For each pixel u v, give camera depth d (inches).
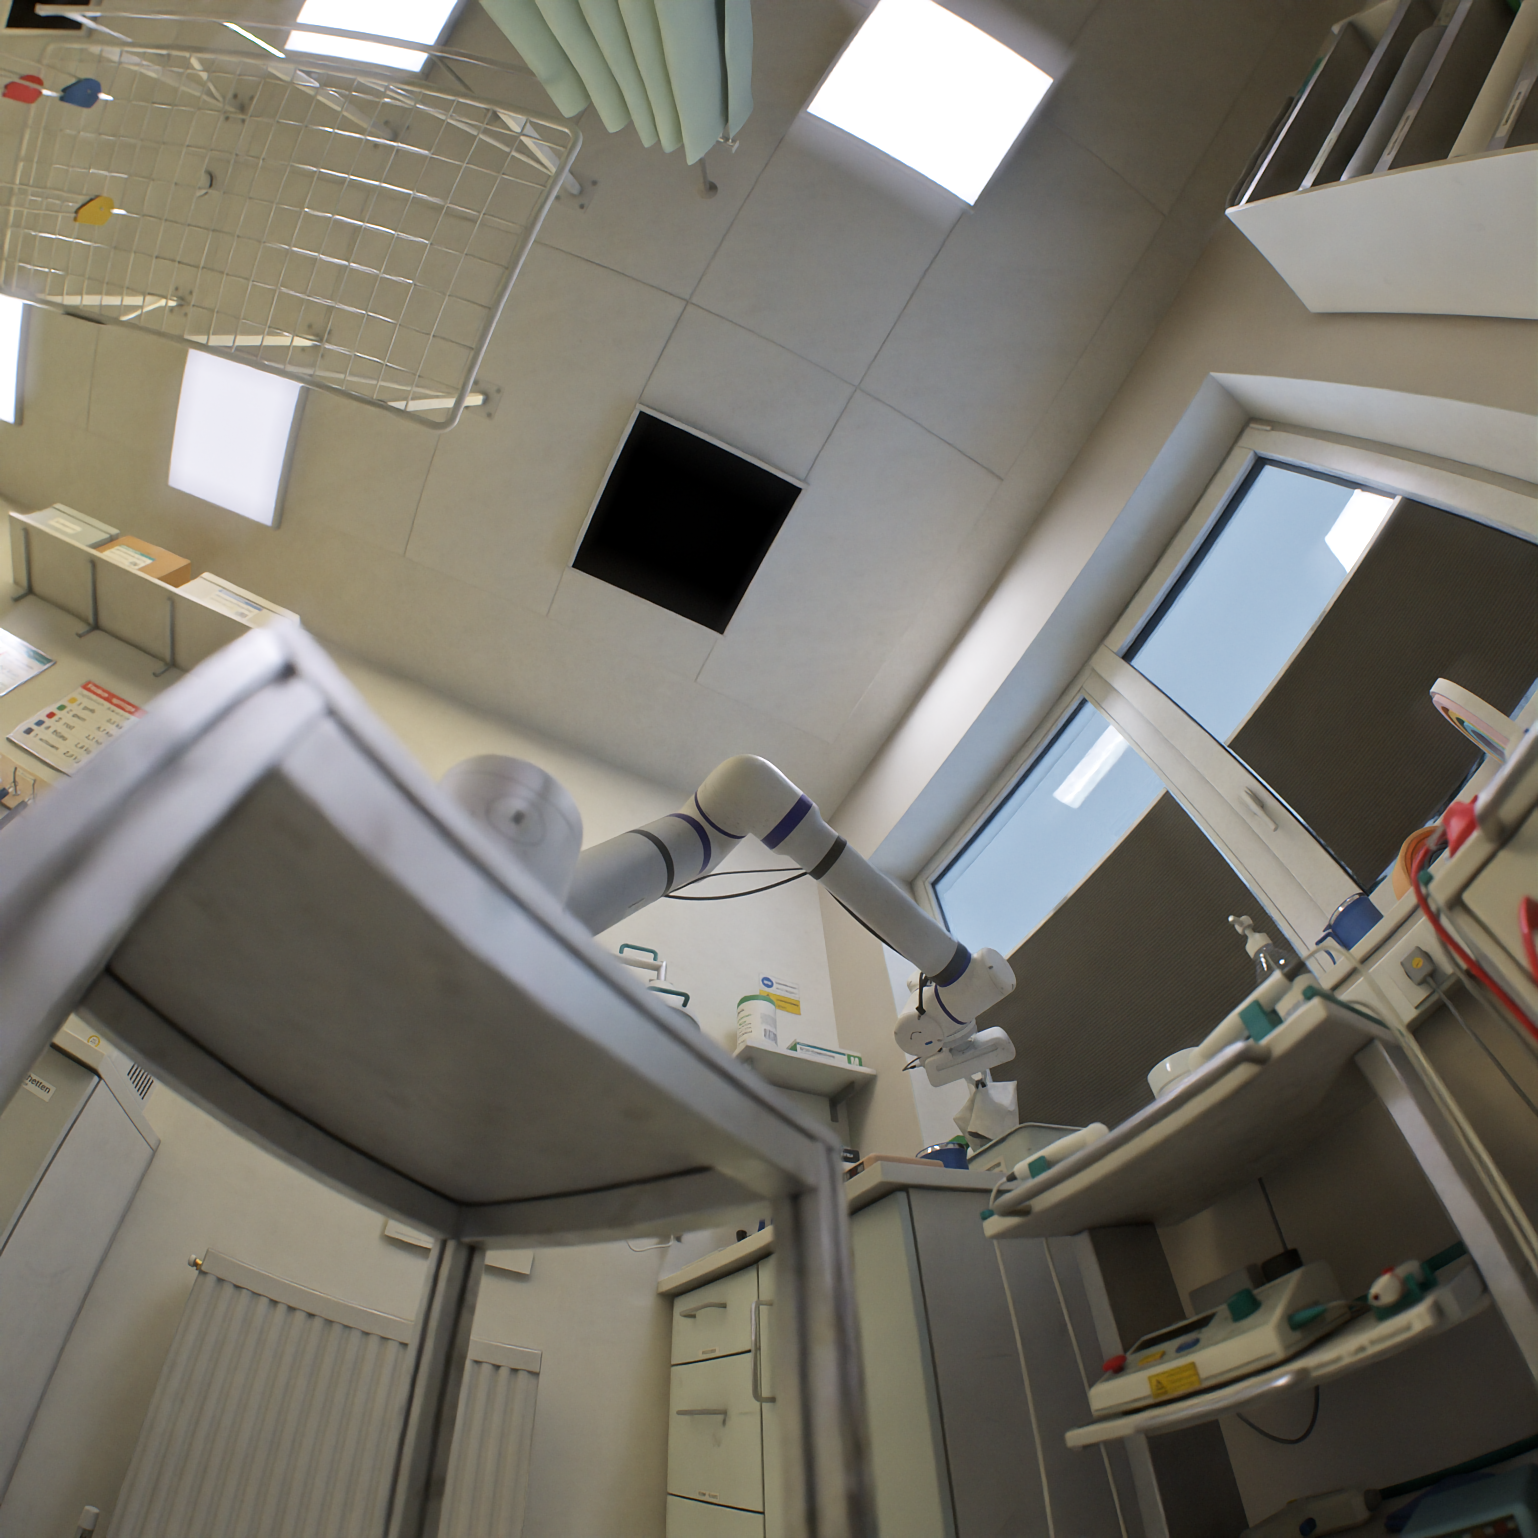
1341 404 38.09
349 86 42.41
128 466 66.21
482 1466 23.73
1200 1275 25.61
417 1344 14.94
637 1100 11.35
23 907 3.47
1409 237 21.45
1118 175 52.38
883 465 76.31
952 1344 21.16
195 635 62.49
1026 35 42.42
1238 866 44.21
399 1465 11.23
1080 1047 52.34
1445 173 14.90
